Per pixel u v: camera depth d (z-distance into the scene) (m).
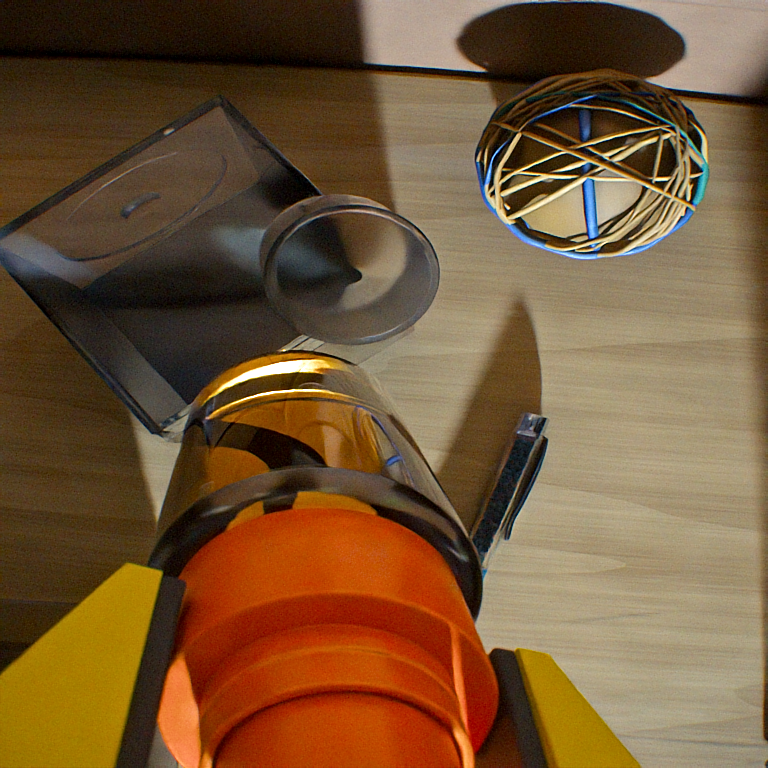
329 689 0.060
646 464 0.315
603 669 0.309
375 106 0.332
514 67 0.326
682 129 0.268
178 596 0.072
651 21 0.280
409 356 0.322
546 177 0.270
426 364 0.322
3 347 0.328
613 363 0.319
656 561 0.312
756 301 0.320
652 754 0.305
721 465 0.314
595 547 0.313
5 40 0.333
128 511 0.320
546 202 0.275
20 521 0.321
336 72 0.334
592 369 0.319
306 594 0.067
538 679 0.076
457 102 0.331
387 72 0.335
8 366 0.327
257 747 0.057
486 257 0.325
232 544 0.079
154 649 0.065
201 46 0.330
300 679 0.061
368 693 0.061
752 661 0.307
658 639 0.309
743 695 0.306
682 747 0.305
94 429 0.324
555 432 0.318
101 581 0.318
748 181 0.324
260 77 0.335
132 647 0.064
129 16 0.308
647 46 0.298
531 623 0.311
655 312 0.320
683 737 0.305
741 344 0.318
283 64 0.341
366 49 0.322
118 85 0.337
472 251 0.325
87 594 0.318
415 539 0.083
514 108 0.277
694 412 0.316
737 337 0.318
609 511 0.314
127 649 0.063
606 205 0.272
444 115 0.331
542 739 0.069
